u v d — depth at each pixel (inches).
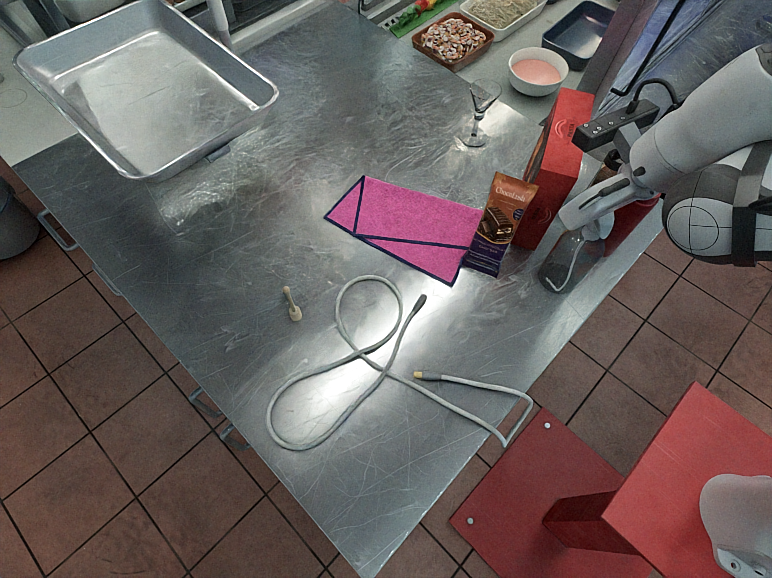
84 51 30.80
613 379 67.34
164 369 66.49
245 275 33.84
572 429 63.69
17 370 66.00
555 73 45.77
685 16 47.87
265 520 57.39
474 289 33.71
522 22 53.17
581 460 61.22
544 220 32.25
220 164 39.07
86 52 30.89
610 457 62.03
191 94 29.89
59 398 64.20
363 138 40.99
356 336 31.68
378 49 47.18
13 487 58.73
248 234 35.63
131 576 54.38
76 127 25.79
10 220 71.22
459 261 34.55
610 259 35.27
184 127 28.43
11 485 58.84
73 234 35.23
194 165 38.94
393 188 37.70
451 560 55.79
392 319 32.37
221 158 39.41
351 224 36.19
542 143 32.24
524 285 33.98
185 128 28.39
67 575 54.35
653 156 21.45
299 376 29.88
